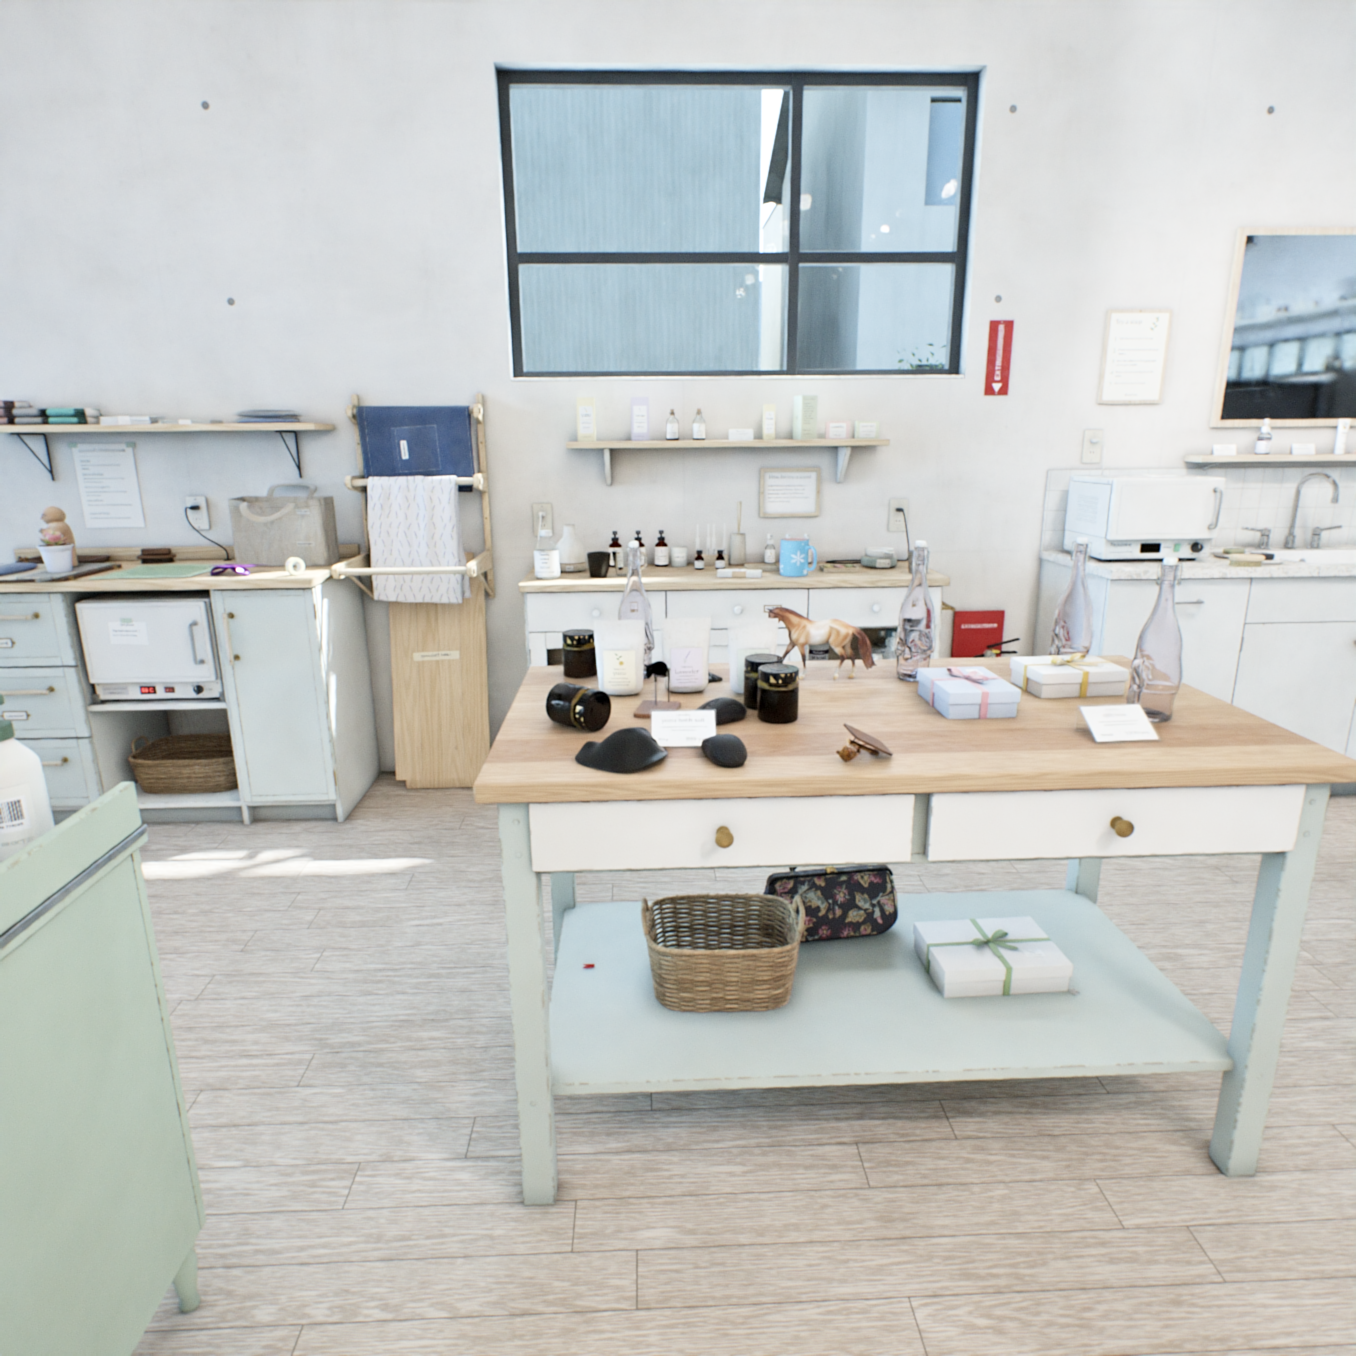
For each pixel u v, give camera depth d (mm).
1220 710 1650
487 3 2922
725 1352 1307
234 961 2301
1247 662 3068
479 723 3412
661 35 2966
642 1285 1411
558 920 2110
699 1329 1341
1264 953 1492
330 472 3287
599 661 1762
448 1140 1707
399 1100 1811
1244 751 1437
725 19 2961
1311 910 2498
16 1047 975
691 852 1385
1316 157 3145
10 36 2892
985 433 3347
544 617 3013
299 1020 2064
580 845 1375
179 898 2621
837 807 1376
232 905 2579
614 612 3018
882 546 3442
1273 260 3209
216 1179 1621
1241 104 3091
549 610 3007
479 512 3347
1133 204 3160
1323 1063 1893
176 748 3387
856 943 1948
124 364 3162
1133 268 3216
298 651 2949
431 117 3001
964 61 3022
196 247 3074
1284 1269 1428
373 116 2993
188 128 2980
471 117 3006
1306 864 1444
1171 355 3300
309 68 2949
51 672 2932
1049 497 3410
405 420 3155
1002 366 3283
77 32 2896
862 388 3286
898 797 1375
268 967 2273
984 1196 1570
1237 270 3213
